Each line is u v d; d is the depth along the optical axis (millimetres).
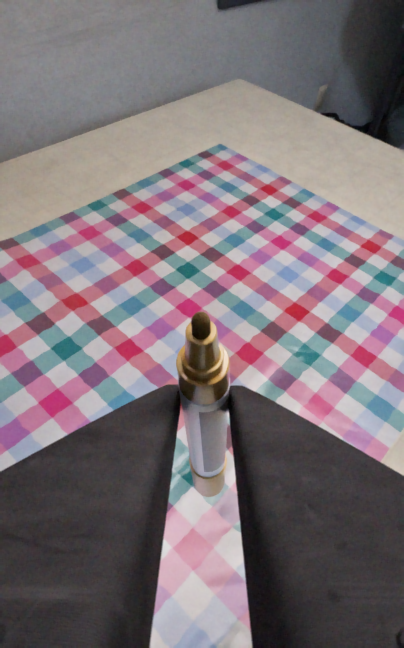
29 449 553
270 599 53
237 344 691
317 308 754
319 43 1939
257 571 63
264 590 57
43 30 1098
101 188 934
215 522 515
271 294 770
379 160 1118
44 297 716
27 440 560
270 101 1292
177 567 482
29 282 733
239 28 1557
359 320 744
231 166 1035
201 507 524
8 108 1144
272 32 1688
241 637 446
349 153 1128
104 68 1274
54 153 1008
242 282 783
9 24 1037
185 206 915
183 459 561
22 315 692
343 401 639
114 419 108
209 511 522
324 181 1029
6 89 1114
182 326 705
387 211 970
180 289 758
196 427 144
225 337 698
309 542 59
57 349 655
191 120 1172
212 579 477
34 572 52
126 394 616
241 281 784
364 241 891
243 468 89
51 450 89
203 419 136
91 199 906
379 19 2179
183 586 470
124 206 899
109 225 855
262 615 57
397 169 1096
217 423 142
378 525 63
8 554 56
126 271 774
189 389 121
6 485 74
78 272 762
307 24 1809
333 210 953
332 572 53
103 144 1052
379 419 625
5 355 640
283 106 1278
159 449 92
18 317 688
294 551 58
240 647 440
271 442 95
